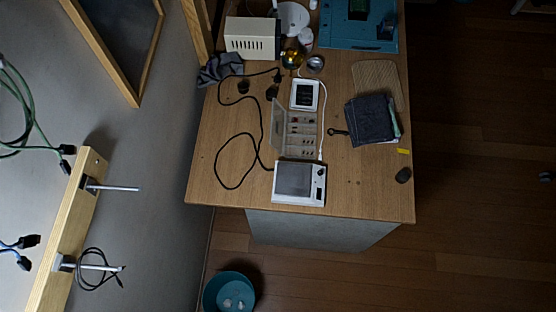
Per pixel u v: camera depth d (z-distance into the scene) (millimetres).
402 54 1369
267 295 1723
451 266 1778
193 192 1152
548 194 1924
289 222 1329
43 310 540
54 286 562
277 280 1750
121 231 820
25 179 508
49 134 550
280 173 1125
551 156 2011
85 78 630
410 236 1835
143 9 811
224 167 1186
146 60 850
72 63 590
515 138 2054
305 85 1306
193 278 1534
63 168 499
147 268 999
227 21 1261
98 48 633
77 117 617
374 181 1169
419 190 1931
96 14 627
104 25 656
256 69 1340
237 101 1279
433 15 2411
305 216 1229
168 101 1048
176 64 1088
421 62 2260
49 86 541
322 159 1198
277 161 1156
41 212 547
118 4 699
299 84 1312
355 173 1179
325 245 1676
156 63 936
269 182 1166
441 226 1855
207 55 1286
